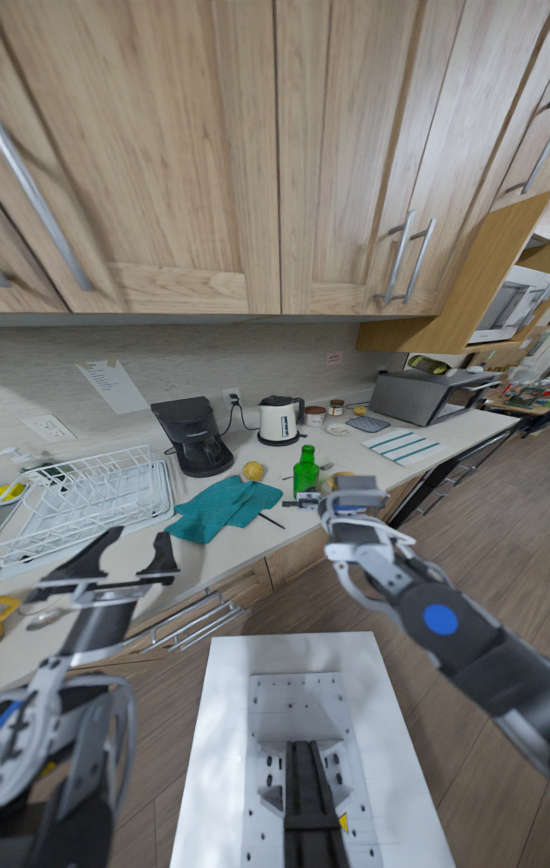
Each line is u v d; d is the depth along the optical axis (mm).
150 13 184
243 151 252
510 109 370
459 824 495
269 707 428
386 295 443
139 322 445
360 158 314
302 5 212
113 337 522
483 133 374
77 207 223
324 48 234
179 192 253
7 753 146
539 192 520
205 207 271
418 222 412
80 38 177
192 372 666
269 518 459
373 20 242
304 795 251
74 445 636
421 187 374
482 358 1503
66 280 250
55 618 308
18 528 463
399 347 767
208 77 216
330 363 921
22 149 191
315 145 278
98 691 186
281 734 399
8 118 180
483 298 538
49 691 166
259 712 423
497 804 514
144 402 651
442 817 503
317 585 974
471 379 772
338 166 308
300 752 350
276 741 392
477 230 493
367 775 363
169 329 567
